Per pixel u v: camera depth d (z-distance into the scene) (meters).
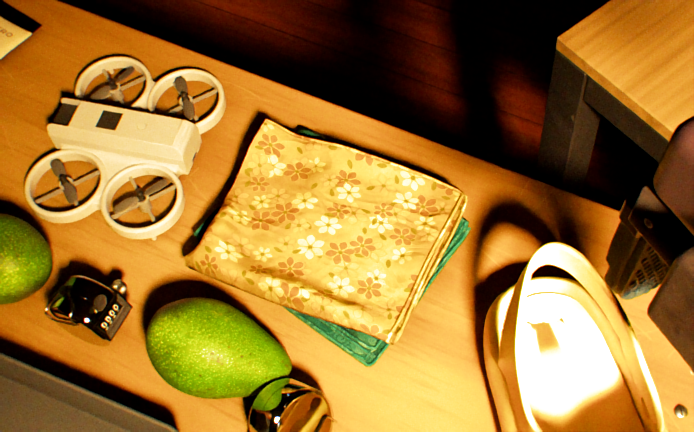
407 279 0.600
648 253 0.344
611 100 0.837
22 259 0.598
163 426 0.556
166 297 0.638
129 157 0.678
